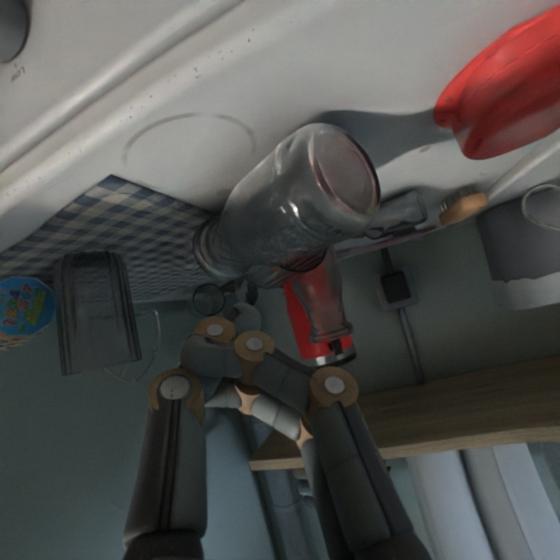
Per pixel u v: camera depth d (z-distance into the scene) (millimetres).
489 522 552
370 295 931
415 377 871
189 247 316
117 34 115
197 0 102
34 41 136
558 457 579
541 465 746
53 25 131
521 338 776
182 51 105
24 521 418
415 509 846
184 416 81
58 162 130
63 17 128
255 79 114
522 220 517
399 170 256
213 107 124
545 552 498
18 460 428
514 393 610
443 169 280
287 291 473
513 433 486
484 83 131
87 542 480
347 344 446
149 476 67
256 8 94
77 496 485
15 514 412
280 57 106
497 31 118
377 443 587
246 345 96
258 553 886
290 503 879
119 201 177
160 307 848
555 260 492
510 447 520
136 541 58
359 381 928
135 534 58
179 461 70
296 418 96
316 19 93
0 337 237
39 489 441
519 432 483
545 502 513
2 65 144
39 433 462
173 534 59
